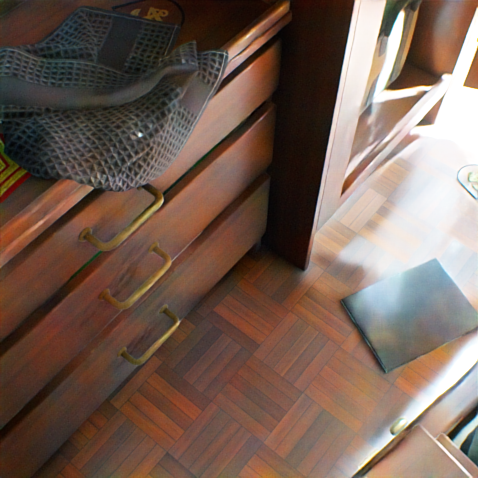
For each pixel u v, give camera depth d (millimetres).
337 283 1421
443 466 576
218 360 1324
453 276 1434
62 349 955
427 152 1617
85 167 755
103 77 836
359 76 1038
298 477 1207
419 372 1317
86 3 944
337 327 1366
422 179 1573
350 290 1412
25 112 784
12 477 1057
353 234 1487
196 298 1270
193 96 843
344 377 1309
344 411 1273
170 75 833
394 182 1567
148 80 815
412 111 1463
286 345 1343
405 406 1280
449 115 1682
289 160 1198
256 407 1275
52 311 877
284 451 1232
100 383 1129
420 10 1468
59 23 921
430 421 688
